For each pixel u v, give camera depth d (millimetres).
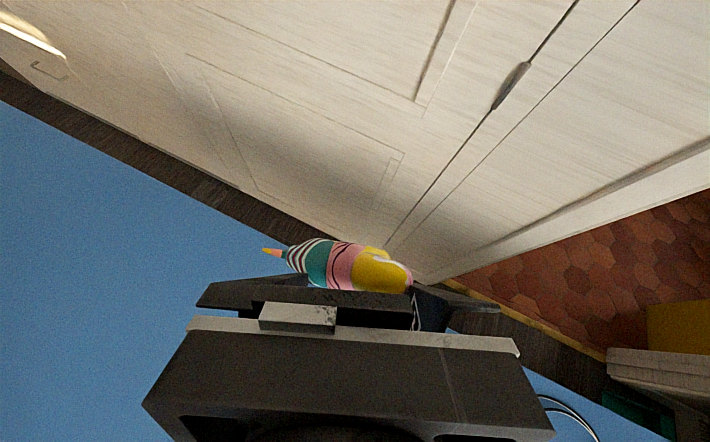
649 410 1040
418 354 69
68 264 358
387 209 774
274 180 981
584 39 271
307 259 183
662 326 1195
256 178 1049
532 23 278
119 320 338
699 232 1553
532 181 453
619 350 1136
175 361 63
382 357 68
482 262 764
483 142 431
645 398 1119
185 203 416
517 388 63
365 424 59
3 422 285
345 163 667
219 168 1152
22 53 1046
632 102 297
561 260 1356
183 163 1324
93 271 358
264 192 1153
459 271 895
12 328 321
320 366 65
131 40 634
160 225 396
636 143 331
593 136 347
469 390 62
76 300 342
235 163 1014
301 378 62
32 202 388
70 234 375
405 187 637
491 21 292
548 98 332
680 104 280
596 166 379
